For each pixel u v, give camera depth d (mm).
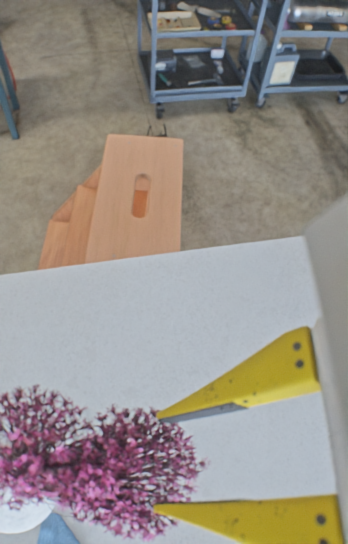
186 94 2204
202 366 724
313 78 2401
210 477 628
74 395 678
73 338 730
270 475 636
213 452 649
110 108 2344
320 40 2992
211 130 2310
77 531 571
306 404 701
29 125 2223
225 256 848
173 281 808
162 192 1169
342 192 2148
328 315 99
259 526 162
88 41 2711
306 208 2065
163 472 220
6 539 555
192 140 2253
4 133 2177
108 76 2508
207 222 1964
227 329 764
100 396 681
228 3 2129
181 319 767
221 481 626
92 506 227
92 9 2960
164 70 2263
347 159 2290
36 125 2226
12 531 381
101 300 774
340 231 105
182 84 2240
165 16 1966
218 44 2813
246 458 648
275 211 2036
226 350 743
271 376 193
